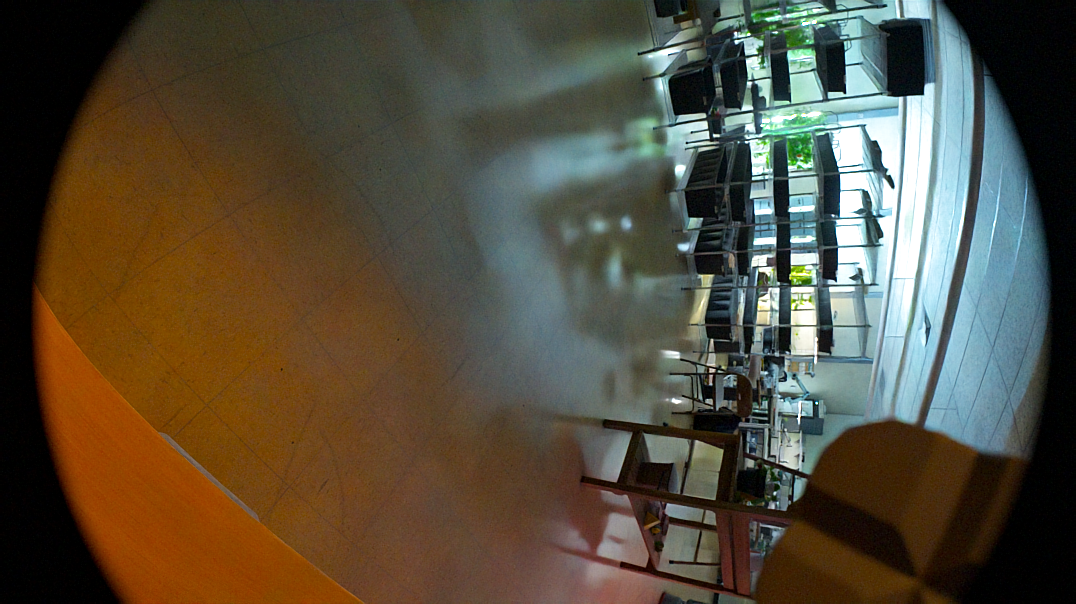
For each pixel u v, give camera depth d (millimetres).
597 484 2513
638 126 3508
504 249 1892
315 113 1123
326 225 1166
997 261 3368
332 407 1184
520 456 2007
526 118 2041
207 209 901
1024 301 2828
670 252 4387
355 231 1248
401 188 1395
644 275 3636
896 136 6423
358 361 1259
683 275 4898
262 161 1006
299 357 1102
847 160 6989
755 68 6254
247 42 948
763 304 9335
